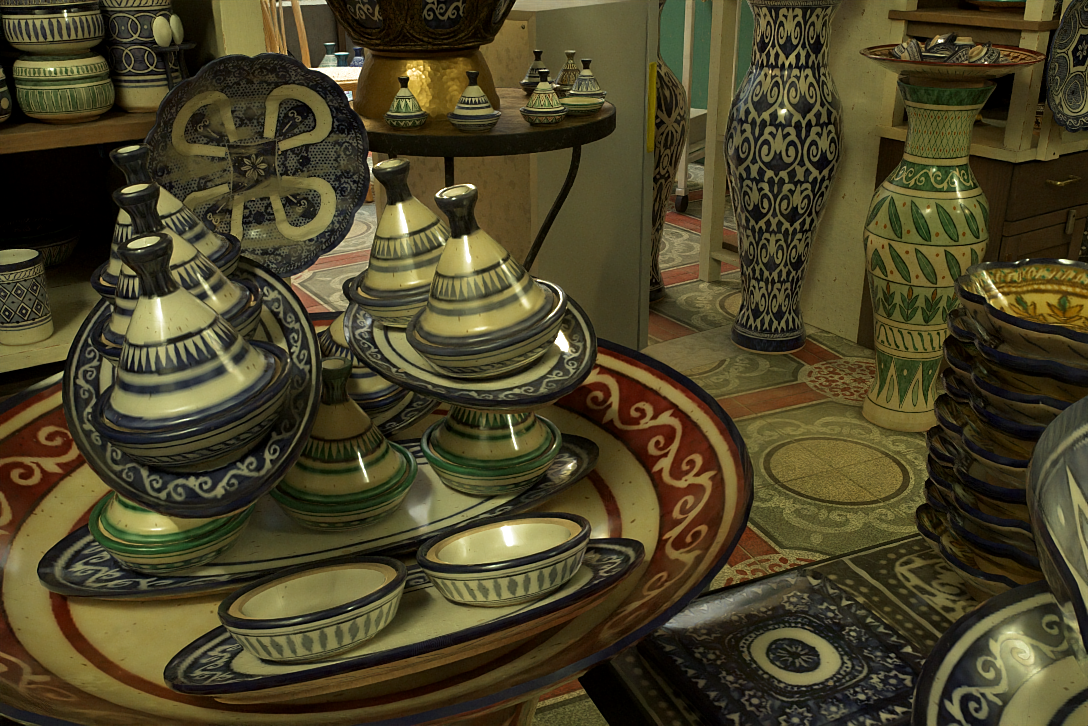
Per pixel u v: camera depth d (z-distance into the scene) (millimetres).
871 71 2488
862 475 2076
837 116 2429
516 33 2054
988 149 2248
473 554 358
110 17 1212
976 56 1956
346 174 1324
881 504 1974
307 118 1282
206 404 285
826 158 2432
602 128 1414
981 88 1965
